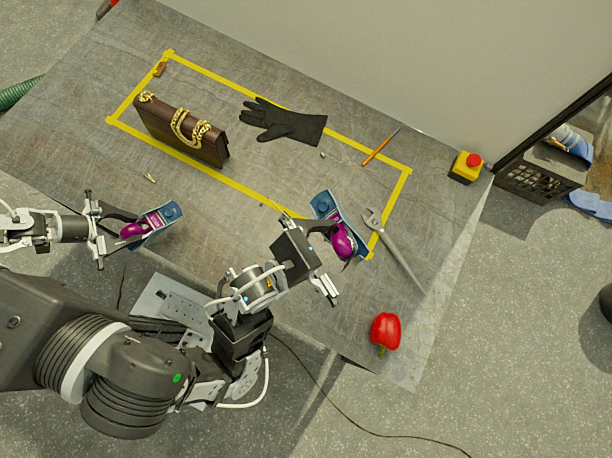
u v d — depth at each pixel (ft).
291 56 3.358
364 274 2.922
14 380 1.209
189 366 1.447
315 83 3.468
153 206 2.916
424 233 3.091
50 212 2.090
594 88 2.276
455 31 2.406
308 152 3.222
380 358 2.728
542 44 2.217
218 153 2.808
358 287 2.883
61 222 2.066
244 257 2.862
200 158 3.047
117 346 1.311
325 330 2.751
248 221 2.960
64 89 3.165
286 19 3.002
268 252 2.896
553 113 2.591
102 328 1.374
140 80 3.275
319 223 1.963
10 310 1.240
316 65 3.306
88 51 3.314
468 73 2.635
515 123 2.822
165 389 1.310
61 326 1.313
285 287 1.699
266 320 1.815
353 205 3.105
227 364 1.840
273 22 3.098
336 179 3.166
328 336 2.739
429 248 3.053
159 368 1.292
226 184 3.043
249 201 3.016
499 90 2.636
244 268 1.622
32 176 2.889
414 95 3.062
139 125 3.131
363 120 3.392
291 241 1.503
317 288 1.822
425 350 2.782
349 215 3.071
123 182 2.953
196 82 3.330
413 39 2.606
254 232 2.936
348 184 3.163
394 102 3.246
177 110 2.661
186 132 2.700
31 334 1.225
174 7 3.538
